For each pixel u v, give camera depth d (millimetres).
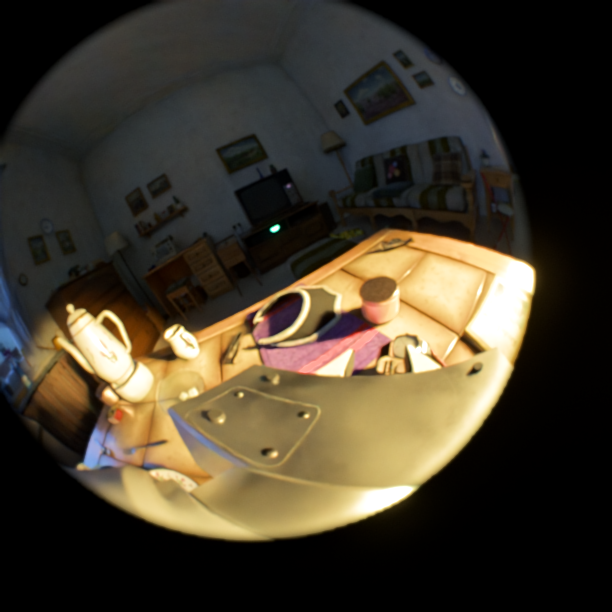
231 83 1906
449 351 112
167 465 123
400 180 1312
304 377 65
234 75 1850
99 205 2121
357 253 506
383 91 903
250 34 885
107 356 292
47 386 338
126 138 1912
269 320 434
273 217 2224
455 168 554
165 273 2538
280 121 2223
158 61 929
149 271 2213
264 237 2204
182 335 416
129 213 2264
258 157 2322
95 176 1968
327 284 453
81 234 1707
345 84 1293
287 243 2207
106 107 1199
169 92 1752
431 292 217
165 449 161
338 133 2213
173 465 125
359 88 1158
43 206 985
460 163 489
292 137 2320
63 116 657
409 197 1029
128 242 2369
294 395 53
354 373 198
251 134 2198
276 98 2086
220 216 2500
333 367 90
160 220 2283
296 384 61
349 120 1799
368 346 225
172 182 2267
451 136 480
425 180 1056
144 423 230
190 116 2013
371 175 1770
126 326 1483
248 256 2704
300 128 2288
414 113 789
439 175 758
